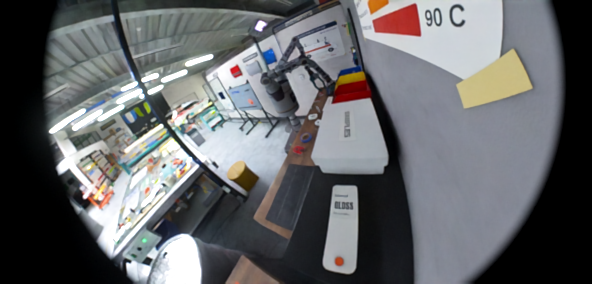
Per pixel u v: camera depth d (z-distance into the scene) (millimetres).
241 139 2790
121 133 3354
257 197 1247
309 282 187
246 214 1021
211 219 936
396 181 167
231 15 3334
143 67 2472
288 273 233
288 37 2000
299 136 1035
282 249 616
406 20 99
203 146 2981
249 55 2493
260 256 546
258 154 2099
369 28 299
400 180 165
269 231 806
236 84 3165
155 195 553
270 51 2215
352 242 97
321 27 1736
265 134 2689
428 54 78
